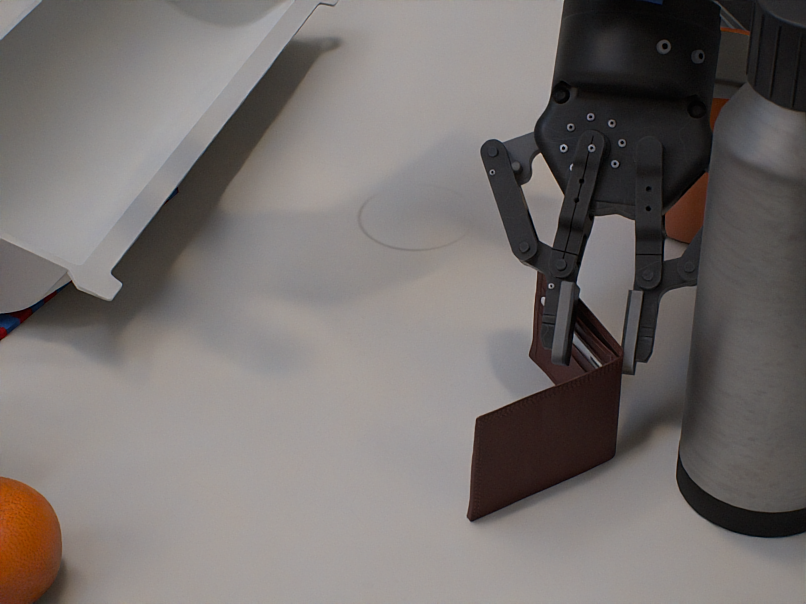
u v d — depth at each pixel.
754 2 0.666
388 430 0.848
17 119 1.014
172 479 0.822
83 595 0.765
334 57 1.136
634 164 0.809
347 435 0.845
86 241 0.924
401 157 1.040
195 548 0.786
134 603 0.761
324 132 1.063
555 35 1.154
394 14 1.181
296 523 0.798
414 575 0.771
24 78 1.024
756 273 0.705
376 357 0.892
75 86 1.063
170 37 1.142
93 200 0.989
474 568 0.774
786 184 0.675
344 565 0.777
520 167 0.818
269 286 0.941
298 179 1.023
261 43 1.068
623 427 0.847
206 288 0.940
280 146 1.051
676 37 0.790
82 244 0.925
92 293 0.867
